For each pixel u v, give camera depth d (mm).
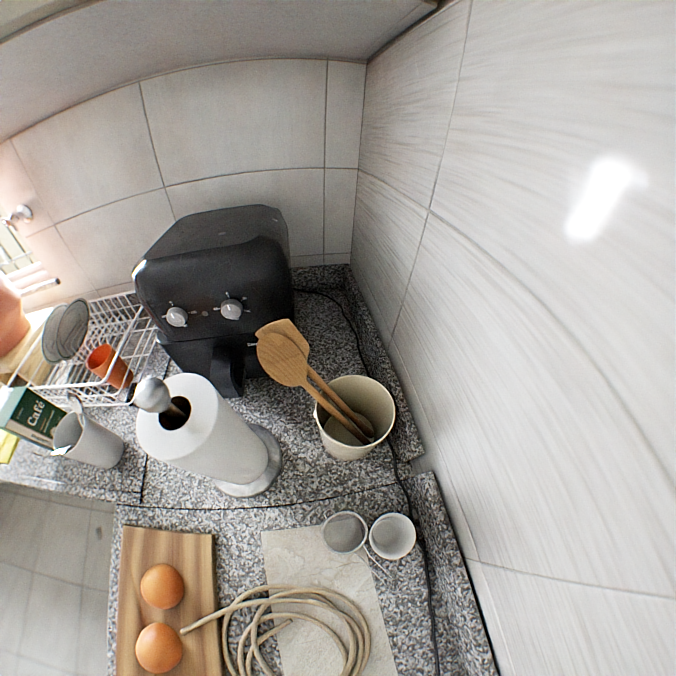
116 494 263
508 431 170
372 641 167
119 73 158
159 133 306
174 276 257
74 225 358
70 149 236
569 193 92
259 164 429
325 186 504
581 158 76
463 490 233
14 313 296
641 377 66
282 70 284
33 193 247
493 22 73
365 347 541
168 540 231
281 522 296
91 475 273
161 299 266
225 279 278
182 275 259
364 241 528
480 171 159
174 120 299
